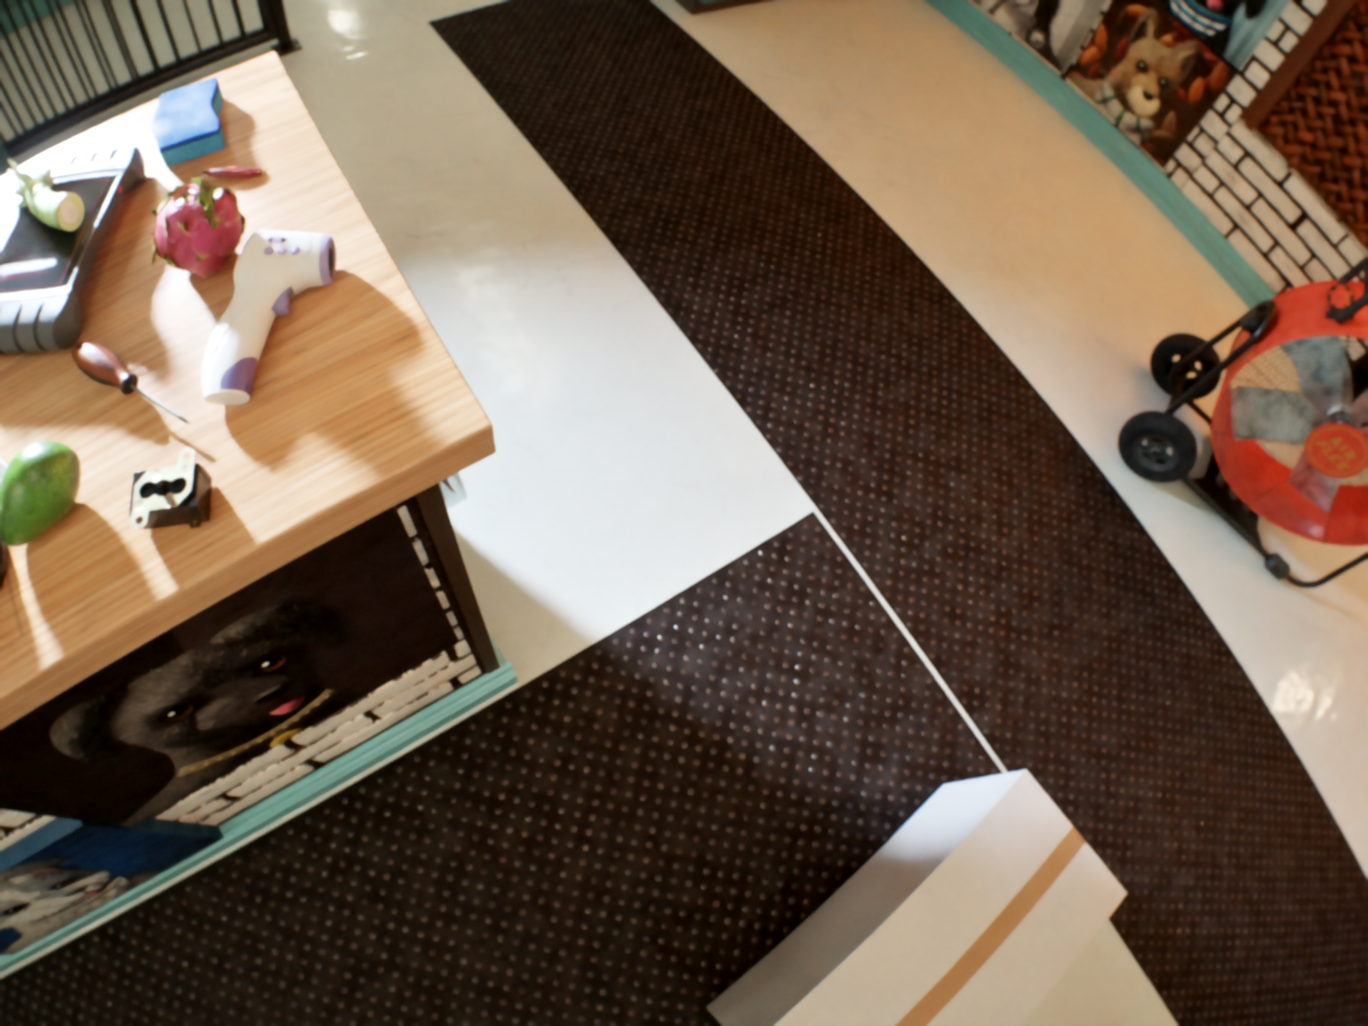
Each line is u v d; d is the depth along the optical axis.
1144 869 1.418
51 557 0.461
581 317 1.756
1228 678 1.637
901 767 1.443
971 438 1.787
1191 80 1.991
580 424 1.642
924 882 1.069
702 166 2.025
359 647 0.788
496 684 1.322
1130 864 1.419
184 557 0.481
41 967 1.008
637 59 2.200
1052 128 2.436
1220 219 2.186
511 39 2.168
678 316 1.795
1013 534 1.697
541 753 1.356
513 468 1.577
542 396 1.656
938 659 1.546
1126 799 1.477
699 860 1.320
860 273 1.946
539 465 1.589
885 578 1.602
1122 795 1.480
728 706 1.445
